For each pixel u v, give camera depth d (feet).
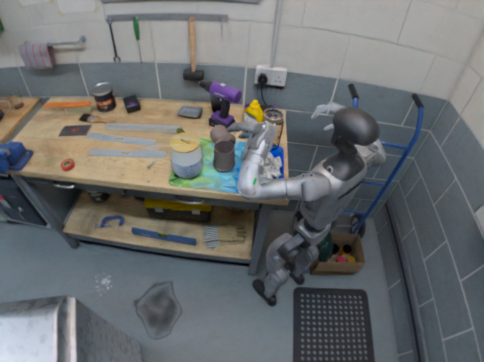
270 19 3.631
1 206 5.439
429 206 4.537
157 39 3.978
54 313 2.129
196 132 4.240
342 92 4.377
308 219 3.428
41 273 5.397
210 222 5.693
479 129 3.364
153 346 4.675
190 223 5.652
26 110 4.589
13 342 1.885
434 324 3.789
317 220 3.147
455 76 3.797
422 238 4.626
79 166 3.668
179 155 3.240
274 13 3.559
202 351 4.686
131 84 4.620
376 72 4.019
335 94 4.423
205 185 3.533
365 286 5.640
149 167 3.677
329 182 2.725
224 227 5.538
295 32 3.735
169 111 4.588
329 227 3.741
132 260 5.848
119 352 3.359
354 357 4.627
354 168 2.743
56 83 4.651
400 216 5.538
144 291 5.401
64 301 2.349
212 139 3.913
